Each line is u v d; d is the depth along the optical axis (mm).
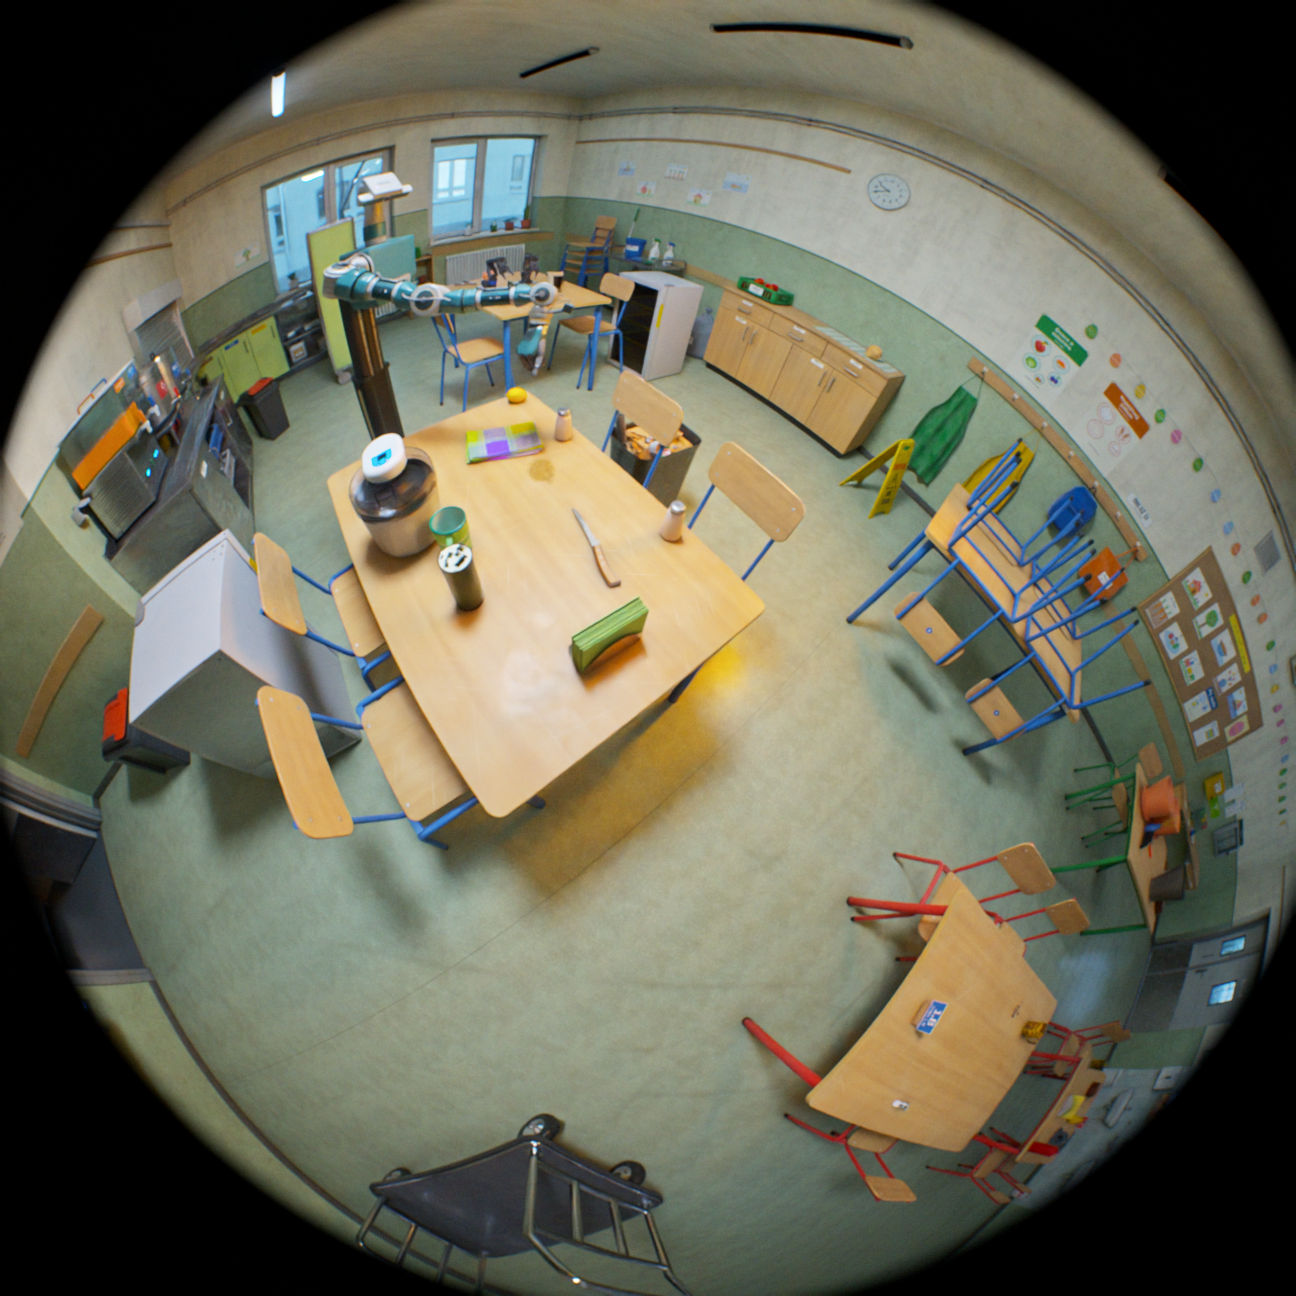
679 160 1937
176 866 620
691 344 3114
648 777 1468
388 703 954
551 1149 464
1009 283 1208
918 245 1483
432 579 838
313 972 738
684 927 1215
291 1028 526
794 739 1660
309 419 2038
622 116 1648
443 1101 605
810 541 2276
